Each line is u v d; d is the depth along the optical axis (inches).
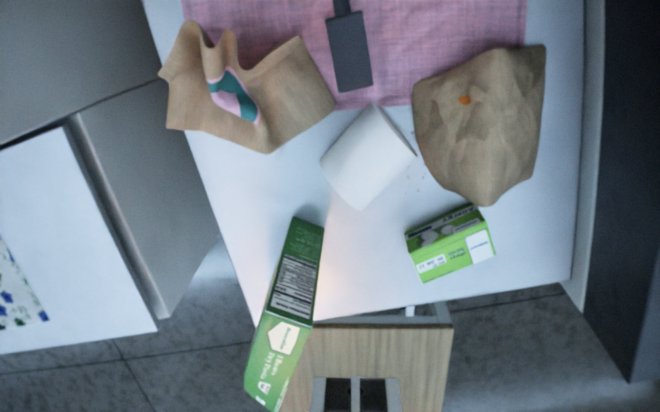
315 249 18.10
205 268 54.37
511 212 19.01
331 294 22.14
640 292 14.28
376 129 15.14
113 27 25.63
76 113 21.54
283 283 15.21
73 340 28.02
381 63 16.26
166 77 14.51
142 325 26.71
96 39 23.71
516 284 20.93
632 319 15.07
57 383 69.14
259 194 19.57
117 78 25.61
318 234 19.33
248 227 20.50
